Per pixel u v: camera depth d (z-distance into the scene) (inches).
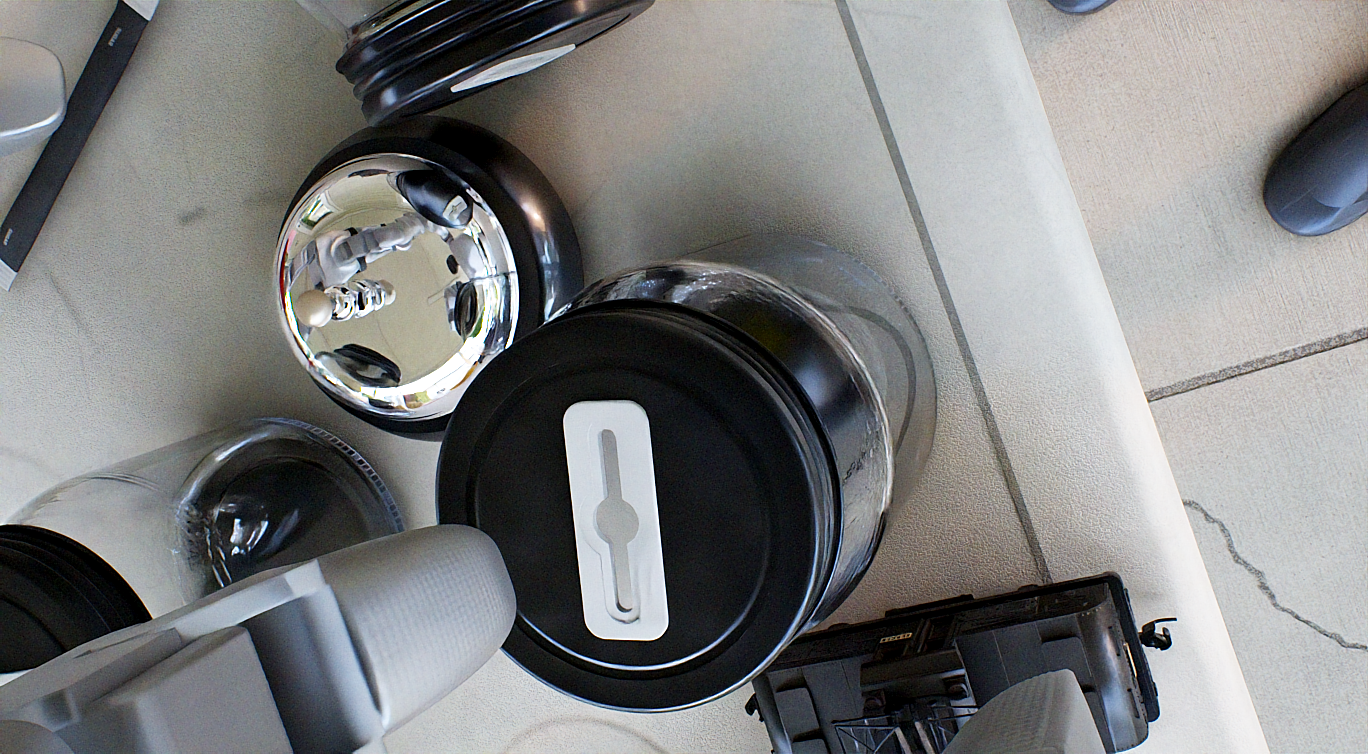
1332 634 39.85
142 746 4.78
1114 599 12.11
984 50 12.24
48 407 16.40
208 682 5.20
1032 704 4.62
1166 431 40.35
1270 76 37.79
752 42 12.88
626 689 9.36
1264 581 40.20
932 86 12.42
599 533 9.24
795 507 8.73
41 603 10.94
